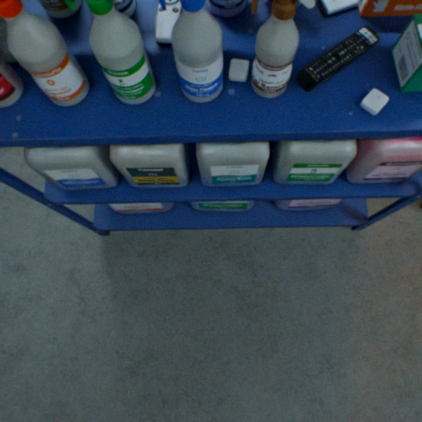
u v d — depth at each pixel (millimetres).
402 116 658
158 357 1449
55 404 1411
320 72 669
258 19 725
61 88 626
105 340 1472
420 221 1575
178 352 1452
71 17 738
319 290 1505
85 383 1429
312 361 1431
